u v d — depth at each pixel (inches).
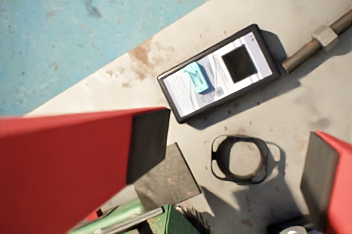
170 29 13.99
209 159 14.04
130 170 3.28
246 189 13.66
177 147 10.09
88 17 53.91
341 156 2.62
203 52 12.65
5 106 61.70
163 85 13.33
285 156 13.00
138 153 3.36
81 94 15.81
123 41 52.31
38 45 57.76
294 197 13.06
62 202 2.22
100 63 54.11
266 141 13.18
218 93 12.62
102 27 53.26
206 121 13.90
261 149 12.85
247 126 13.36
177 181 10.21
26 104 60.02
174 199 10.30
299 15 12.29
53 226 2.16
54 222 2.16
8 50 60.05
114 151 2.92
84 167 2.44
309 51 11.66
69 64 56.08
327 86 12.24
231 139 13.63
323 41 11.33
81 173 2.41
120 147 3.04
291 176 13.01
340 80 12.07
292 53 12.51
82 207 2.51
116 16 52.24
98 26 53.48
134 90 14.86
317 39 11.50
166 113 4.17
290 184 13.05
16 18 58.69
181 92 13.12
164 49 14.18
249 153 13.45
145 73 14.59
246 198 13.70
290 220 13.02
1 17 59.76
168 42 14.08
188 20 13.69
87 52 54.68
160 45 14.22
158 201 10.50
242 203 13.78
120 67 14.97
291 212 13.16
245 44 12.11
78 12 54.42
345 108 12.12
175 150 10.12
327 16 11.99
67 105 16.14
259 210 13.57
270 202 13.39
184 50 13.89
